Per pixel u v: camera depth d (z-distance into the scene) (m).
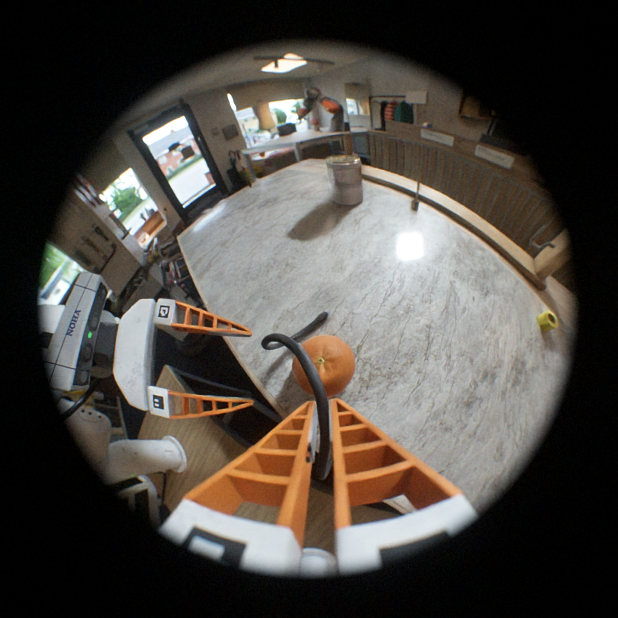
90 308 0.059
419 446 0.134
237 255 0.338
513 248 0.206
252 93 1.384
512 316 0.164
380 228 0.305
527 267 0.175
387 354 0.201
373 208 0.341
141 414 0.991
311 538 0.156
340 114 1.164
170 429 0.339
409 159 0.965
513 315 0.164
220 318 0.163
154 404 0.100
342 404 0.085
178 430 0.338
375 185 0.403
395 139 0.880
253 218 0.400
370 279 0.255
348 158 0.285
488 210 0.703
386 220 0.315
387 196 0.364
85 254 0.338
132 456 0.154
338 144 2.745
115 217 0.473
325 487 0.259
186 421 0.353
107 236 0.403
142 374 0.104
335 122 1.255
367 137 2.116
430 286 0.231
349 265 0.274
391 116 1.339
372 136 1.000
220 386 0.716
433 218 0.304
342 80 1.341
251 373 0.221
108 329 0.085
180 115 1.070
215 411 0.126
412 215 0.315
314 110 2.283
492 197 0.600
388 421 0.162
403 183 0.369
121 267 0.551
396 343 0.205
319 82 1.553
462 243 0.259
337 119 1.213
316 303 0.252
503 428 0.096
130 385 0.093
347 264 0.275
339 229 0.320
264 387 0.209
